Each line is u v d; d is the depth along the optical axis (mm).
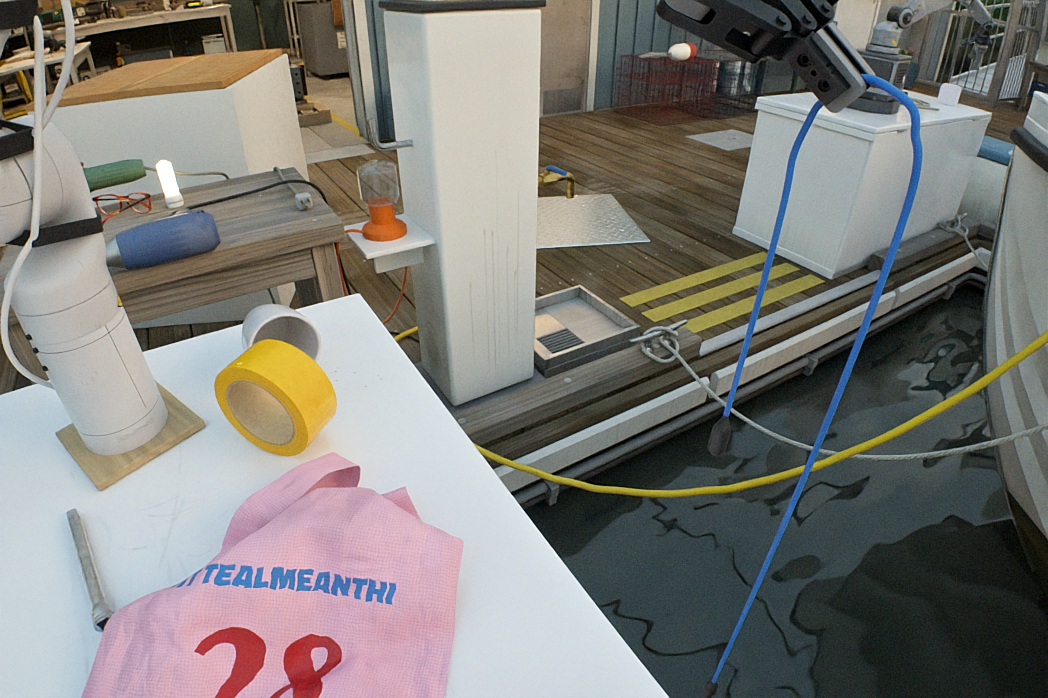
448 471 562
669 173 3288
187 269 940
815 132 2056
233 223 1047
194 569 465
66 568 456
